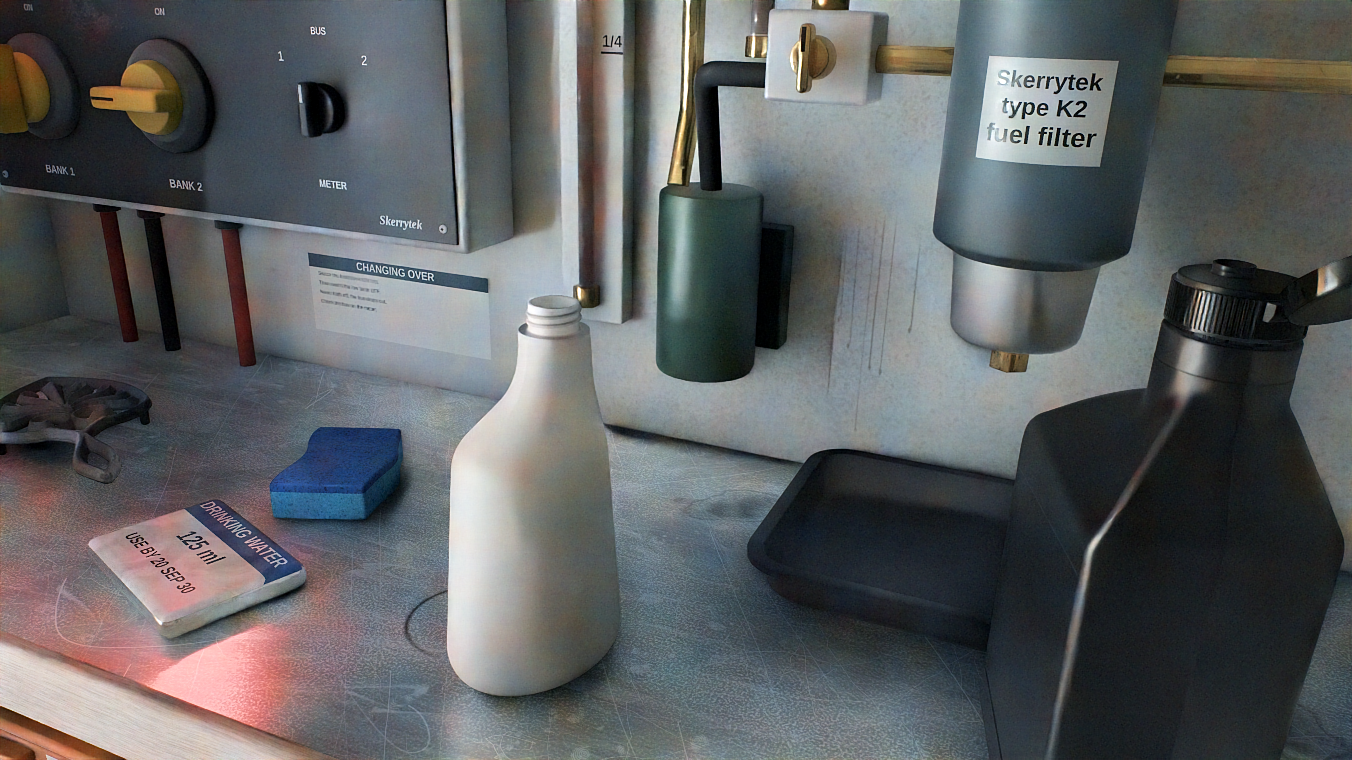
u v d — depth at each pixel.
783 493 0.654
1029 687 0.389
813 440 0.752
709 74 0.583
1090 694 0.337
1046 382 0.668
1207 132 0.583
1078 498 0.345
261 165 0.807
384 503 0.688
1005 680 0.438
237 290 0.912
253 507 0.678
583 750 0.462
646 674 0.517
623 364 0.799
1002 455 0.696
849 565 0.623
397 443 0.723
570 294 0.798
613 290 0.758
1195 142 0.587
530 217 0.807
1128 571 0.319
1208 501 0.309
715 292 0.650
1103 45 0.461
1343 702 0.510
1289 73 0.469
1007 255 0.504
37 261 1.042
